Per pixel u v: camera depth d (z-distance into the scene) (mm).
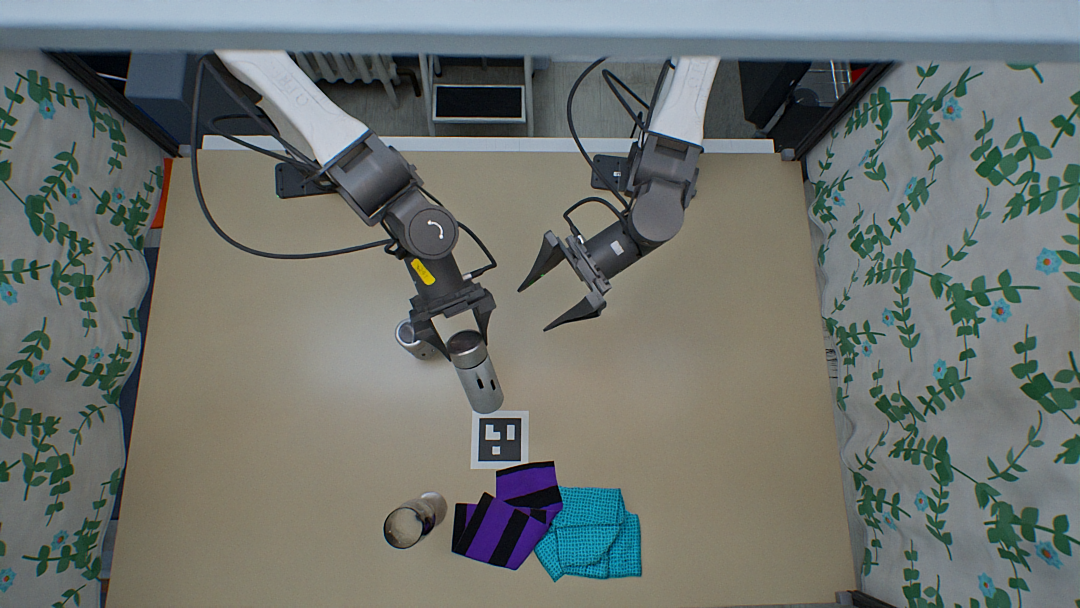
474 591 912
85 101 870
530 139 1108
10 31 211
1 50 726
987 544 690
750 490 968
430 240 580
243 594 897
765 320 1040
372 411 971
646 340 1021
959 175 726
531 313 1024
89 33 213
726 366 1017
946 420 771
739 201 1093
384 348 997
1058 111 592
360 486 942
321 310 1008
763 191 1101
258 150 622
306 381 978
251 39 218
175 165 1060
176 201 1044
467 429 971
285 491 935
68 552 837
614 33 218
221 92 1477
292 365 983
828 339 1983
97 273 889
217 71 617
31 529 768
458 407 979
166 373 971
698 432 987
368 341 999
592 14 219
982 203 696
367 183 606
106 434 906
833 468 983
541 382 995
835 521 962
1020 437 647
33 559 777
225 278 1014
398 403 976
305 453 950
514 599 912
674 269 1055
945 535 759
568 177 1090
